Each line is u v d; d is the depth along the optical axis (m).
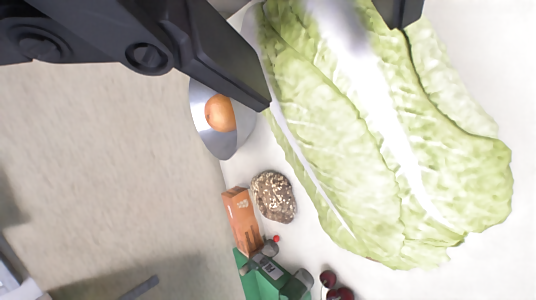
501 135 0.149
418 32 0.100
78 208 0.388
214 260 0.614
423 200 0.104
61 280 0.386
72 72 0.357
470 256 0.188
